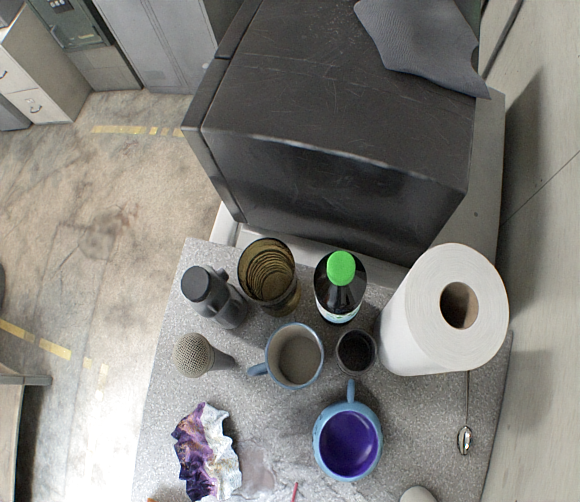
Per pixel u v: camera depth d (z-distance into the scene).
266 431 0.508
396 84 0.327
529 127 0.550
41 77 1.152
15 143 1.531
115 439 1.393
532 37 0.537
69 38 1.086
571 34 0.379
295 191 0.420
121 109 1.532
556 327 0.400
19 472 1.369
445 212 0.366
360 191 0.380
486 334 0.289
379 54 0.331
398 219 0.418
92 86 1.490
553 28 0.440
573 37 0.374
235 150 0.353
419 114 0.324
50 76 1.208
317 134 0.321
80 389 1.409
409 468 0.505
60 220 1.478
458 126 0.324
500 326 0.289
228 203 0.505
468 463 0.505
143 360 1.422
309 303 0.523
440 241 0.592
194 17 1.020
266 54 0.331
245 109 0.324
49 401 1.403
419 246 0.475
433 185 0.324
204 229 1.469
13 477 1.163
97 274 1.453
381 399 0.513
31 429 1.390
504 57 0.718
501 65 0.740
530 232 0.515
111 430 1.396
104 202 1.484
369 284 0.526
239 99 0.325
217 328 0.520
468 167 0.320
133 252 1.461
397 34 0.307
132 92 1.541
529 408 0.431
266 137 0.322
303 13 0.337
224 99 0.325
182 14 1.003
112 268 1.455
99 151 1.510
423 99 0.326
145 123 1.521
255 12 0.342
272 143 0.327
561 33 0.412
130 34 1.094
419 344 0.288
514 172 0.610
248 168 0.388
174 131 1.514
